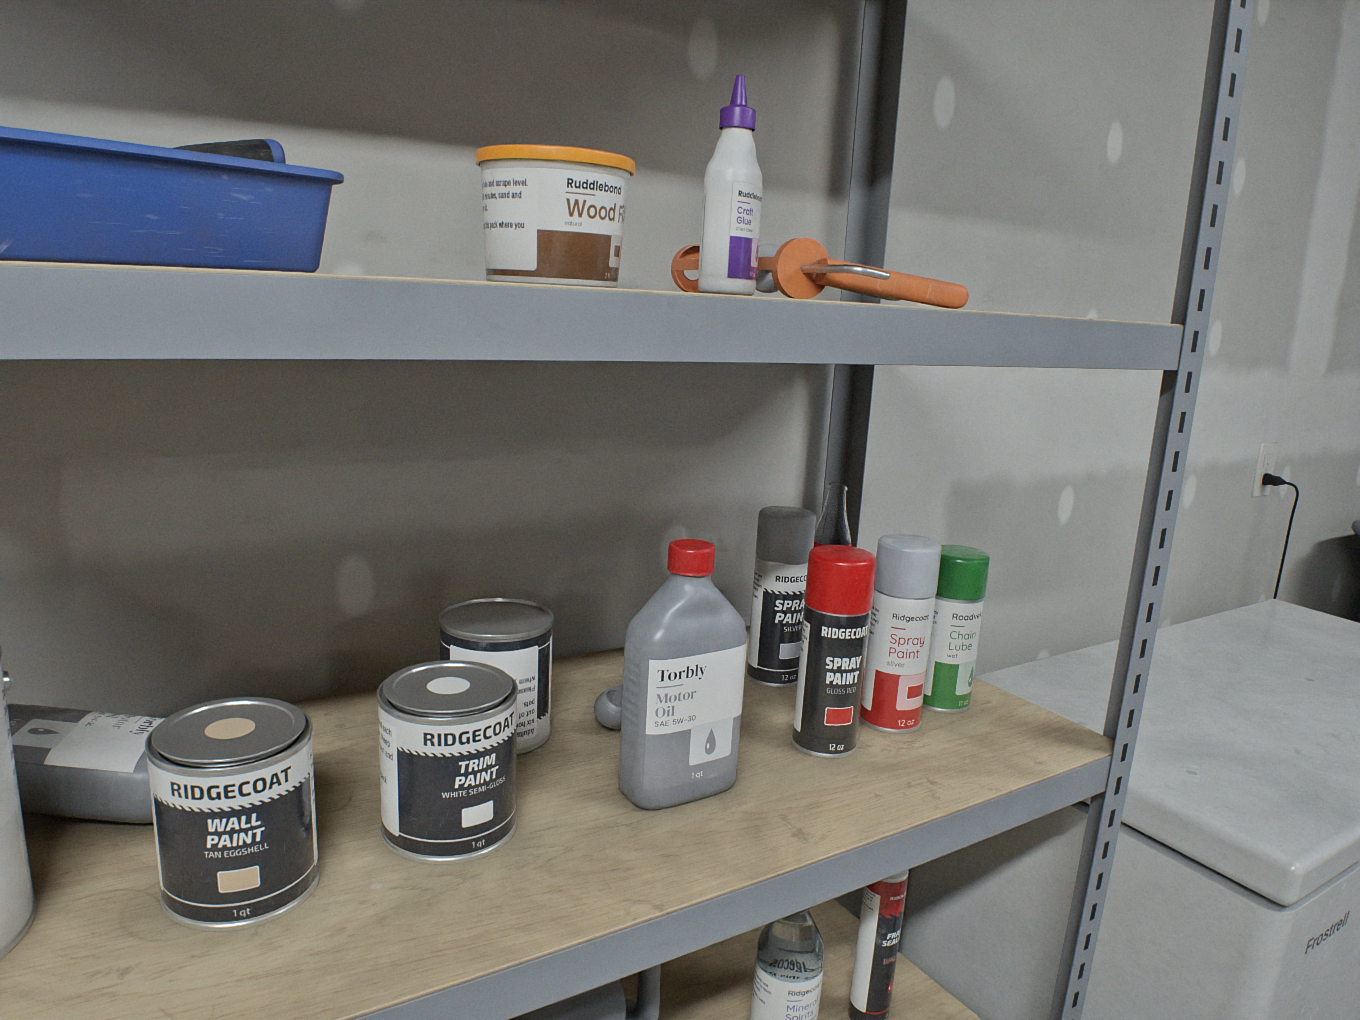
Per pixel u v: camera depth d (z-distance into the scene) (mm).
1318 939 1056
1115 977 1160
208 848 607
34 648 864
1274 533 2119
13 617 849
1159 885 1102
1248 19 813
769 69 1151
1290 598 2239
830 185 1238
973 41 1317
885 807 833
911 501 1449
